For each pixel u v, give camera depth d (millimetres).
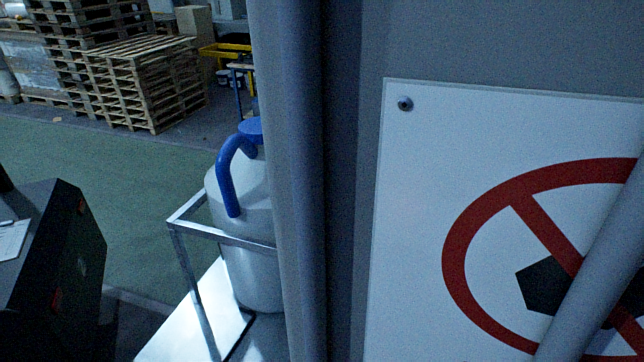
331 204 233
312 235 225
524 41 150
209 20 6097
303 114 180
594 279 173
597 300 177
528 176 175
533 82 157
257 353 523
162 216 3222
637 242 155
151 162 4057
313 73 171
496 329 235
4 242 1620
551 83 154
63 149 4358
